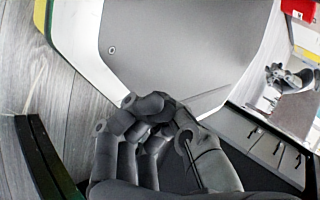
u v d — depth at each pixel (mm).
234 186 89
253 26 398
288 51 2855
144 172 141
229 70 401
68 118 469
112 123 132
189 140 116
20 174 408
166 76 251
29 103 368
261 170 648
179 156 897
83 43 151
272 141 879
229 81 431
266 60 1750
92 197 84
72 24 144
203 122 817
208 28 270
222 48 331
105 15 150
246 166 689
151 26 193
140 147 159
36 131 340
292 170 638
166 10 197
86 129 533
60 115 446
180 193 894
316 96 1611
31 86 357
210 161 101
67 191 251
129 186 82
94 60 165
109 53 173
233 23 320
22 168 408
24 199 444
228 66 387
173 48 235
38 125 359
